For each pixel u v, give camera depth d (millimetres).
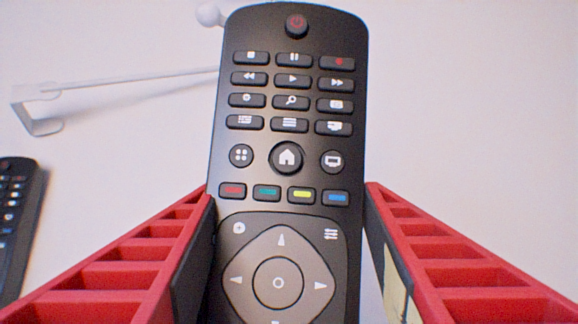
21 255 321
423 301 79
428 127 366
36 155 374
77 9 454
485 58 396
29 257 332
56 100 400
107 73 411
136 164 364
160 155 367
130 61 417
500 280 89
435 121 368
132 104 393
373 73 395
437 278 89
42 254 332
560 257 311
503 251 315
